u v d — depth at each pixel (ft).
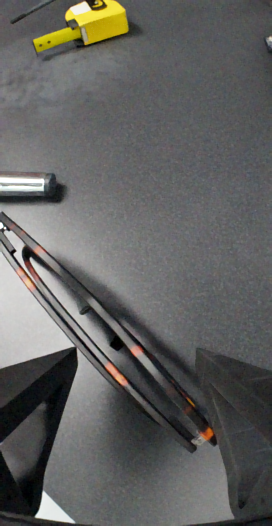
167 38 0.819
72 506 0.450
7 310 0.587
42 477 0.293
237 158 0.654
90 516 0.441
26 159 0.702
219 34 0.815
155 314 0.563
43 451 0.305
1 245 0.479
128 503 0.449
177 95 0.728
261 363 0.517
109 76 0.773
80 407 0.518
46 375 0.329
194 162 0.658
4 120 0.757
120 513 0.442
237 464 0.287
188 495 0.446
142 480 0.464
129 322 0.562
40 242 0.628
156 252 0.600
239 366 0.351
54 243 0.624
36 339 0.565
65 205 0.650
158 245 0.604
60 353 0.407
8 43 0.905
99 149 0.690
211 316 0.553
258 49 0.781
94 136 0.704
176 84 0.742
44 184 0.618
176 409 0.505
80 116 0.730
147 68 0.773
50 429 0.333
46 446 0.315
